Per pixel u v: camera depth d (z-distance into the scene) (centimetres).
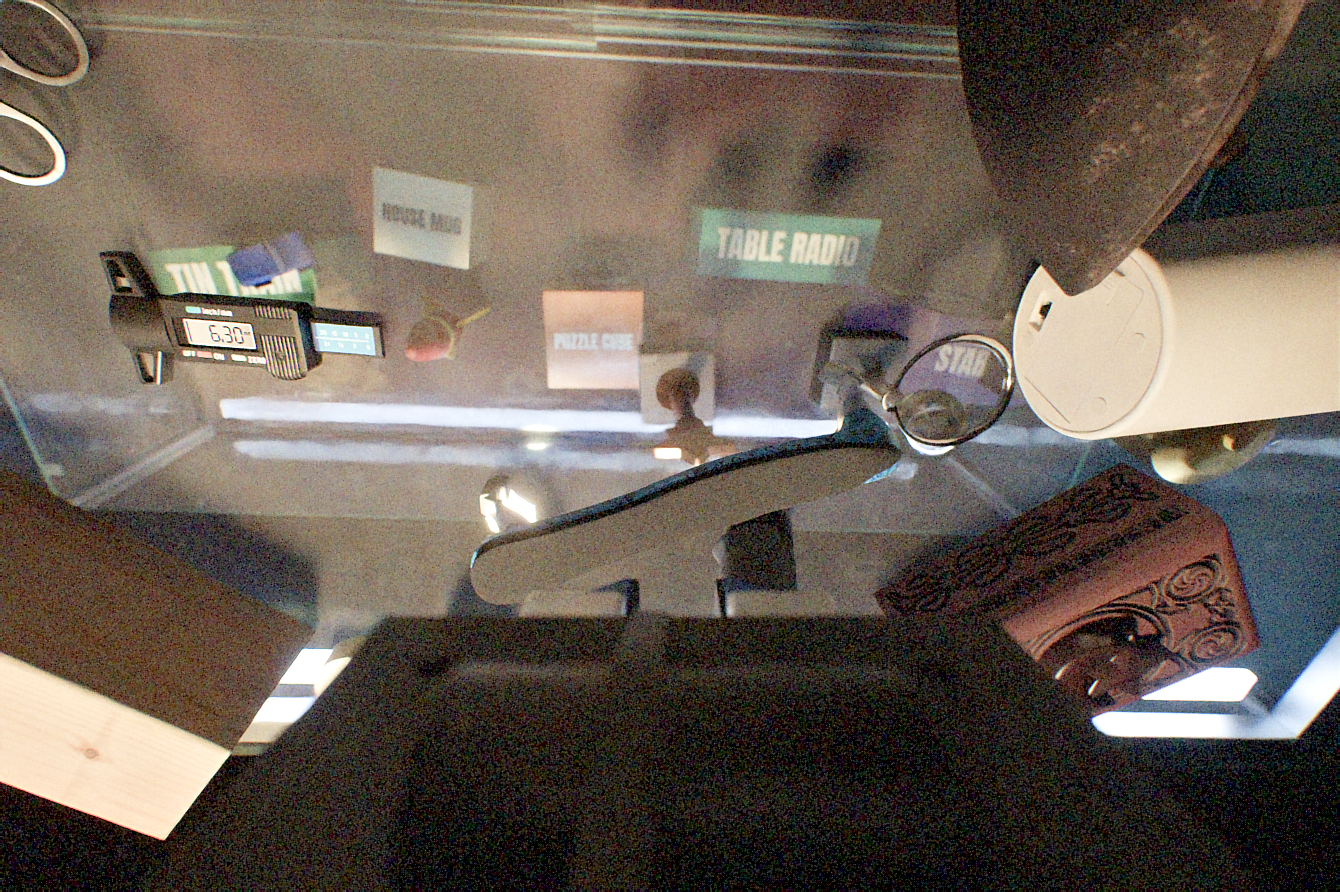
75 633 25.9
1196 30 15.5
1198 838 6.5
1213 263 19.0
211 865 6.8
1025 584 28.4
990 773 7.5
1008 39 19.3
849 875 5.8
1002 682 9.2
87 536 29.3
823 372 27.0
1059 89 18.6
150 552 30.8
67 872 69.8
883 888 5.7
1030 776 7.4
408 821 6.3
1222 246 19.3
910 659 9.9
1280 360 19.1
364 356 26.2
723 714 6.8
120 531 30.6
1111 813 6.9
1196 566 25.4
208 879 6.6
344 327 25.5
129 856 78.8
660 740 6.6
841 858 5.8
